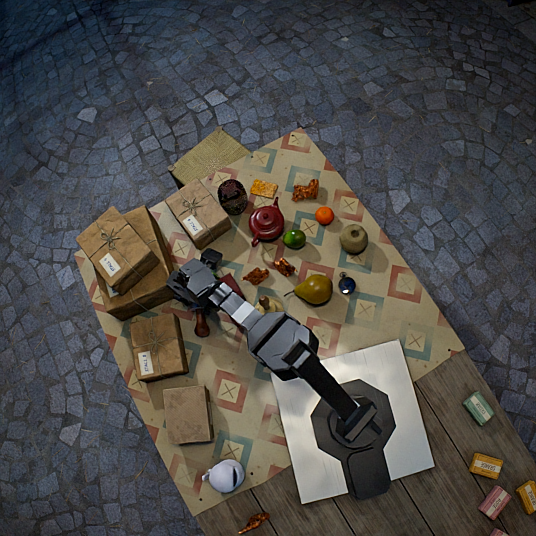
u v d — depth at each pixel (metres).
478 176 2.080
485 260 1.911
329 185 1.261
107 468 1.751
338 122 2.292
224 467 0.903
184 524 1.634
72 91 2.654
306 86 2.416
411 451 0.958
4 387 1.942
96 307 1.202
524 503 0.850
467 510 0.891
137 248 1.042
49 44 2.923
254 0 2.794
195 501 0.979
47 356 1.979
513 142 2.134
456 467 0.937
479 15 2.552
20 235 2.267
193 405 1.005
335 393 0.783
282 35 2.607
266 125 2.332
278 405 1.040
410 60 2.422
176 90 2.517
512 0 2.510
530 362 1.708
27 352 1.998
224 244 1.229
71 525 1.659
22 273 2.170
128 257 1.036
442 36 2.485
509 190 2.032
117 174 2.330
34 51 2.921
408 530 0.894
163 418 1.067
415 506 0.916
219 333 1.135
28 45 2.971
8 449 1.818
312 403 1.033
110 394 1.881
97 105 2.564
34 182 2.396
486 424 0.965
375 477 0.900
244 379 1.084
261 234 1.171
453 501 0.905
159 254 1.119
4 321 2.077
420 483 0.935
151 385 1.102
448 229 1.991
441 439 0.969
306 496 0.949
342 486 0.948
